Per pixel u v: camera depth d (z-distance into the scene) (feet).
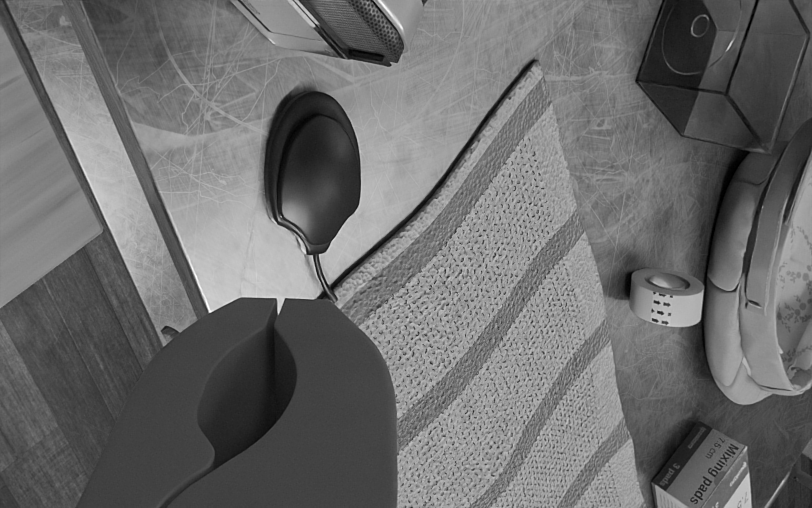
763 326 1.965
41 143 1.277
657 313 1.764
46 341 3.835
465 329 1.542
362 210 1.341
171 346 0.592
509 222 1.560
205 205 1.158
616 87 1.706
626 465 2.003
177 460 0.476
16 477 3.874
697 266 2.066
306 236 1.225
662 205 1.907
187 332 0.621
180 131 1.112
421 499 1.554
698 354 2.162
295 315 0.676
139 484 0.457
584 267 1.733
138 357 4.150
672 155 1.892
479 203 1.495
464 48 1.412
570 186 1.648
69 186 1.317
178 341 0.602
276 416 0.678
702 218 2.034
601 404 1.884
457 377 1.555
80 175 3.780
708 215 2.050
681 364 2.115
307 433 0.505
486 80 1.461
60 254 1.330
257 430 0.662
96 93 3.147
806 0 2.148
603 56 1.658
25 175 1.271
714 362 2.097
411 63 1.344
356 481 0.471
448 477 1.592
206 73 1.119
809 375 2.156
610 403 1.907
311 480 0.469
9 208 1.266
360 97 1.292
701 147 1.965
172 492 0.454
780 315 2.327
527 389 1.701
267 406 0.676
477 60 1.438
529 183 1.572
